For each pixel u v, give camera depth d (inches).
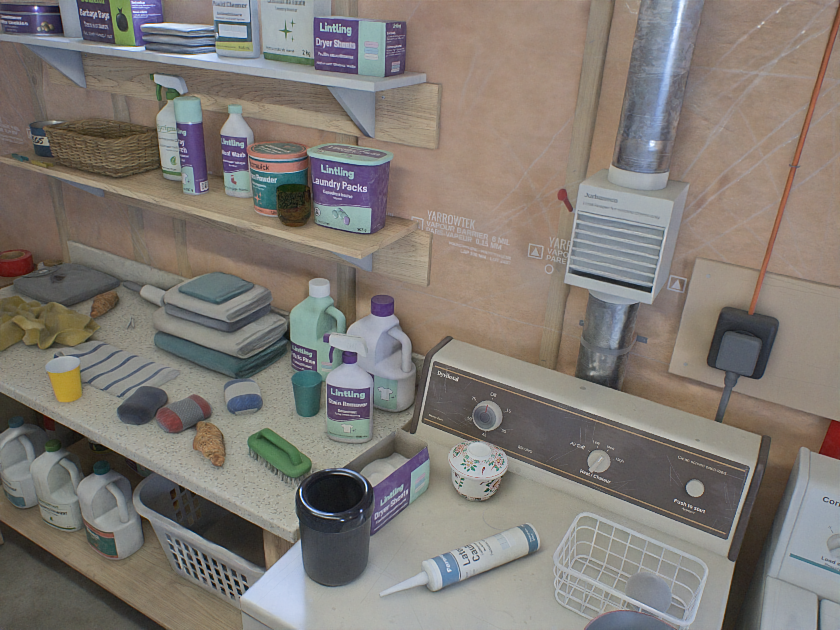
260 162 60.92
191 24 66.04
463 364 56.71
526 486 53.53
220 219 63.38
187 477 56.42
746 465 46.61
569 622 42.21
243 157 66.11
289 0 57.76
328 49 55.29
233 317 68.63
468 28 55.29
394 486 48.29
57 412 63.85
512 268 61.37
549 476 53.56
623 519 50.69
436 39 56.72
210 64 59.16
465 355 58.06
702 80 47.87
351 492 45.54
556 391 53.55
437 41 56.71
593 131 53.73
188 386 68.66
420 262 64.72
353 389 58.72
